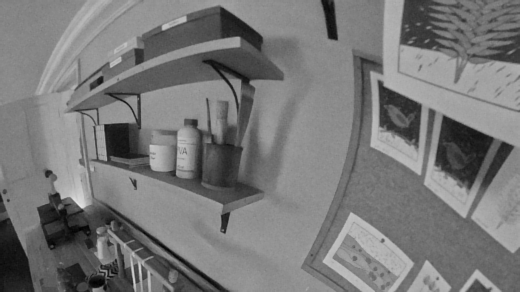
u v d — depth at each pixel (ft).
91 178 4.549
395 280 0.640
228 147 1.046
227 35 0.525
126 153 2.347
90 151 3.930
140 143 2.375
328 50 0.333
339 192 0.848
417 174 0.294
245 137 1.268
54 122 5.017
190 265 2.635
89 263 2.862
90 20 1.517
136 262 2.882
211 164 1.171
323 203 1.011
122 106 2.294
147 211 2.979
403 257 0.558
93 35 1.753
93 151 3.787
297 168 1.063
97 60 2.154
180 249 2.676
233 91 0.982
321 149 0.856
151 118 1.983
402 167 0.387
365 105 0.404
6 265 7.159
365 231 0.786
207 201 1.154
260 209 1.466
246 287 1.943
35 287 2.428
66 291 2.238
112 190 3.756
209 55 0.660
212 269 2.293
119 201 3.687
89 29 1.764
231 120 1.279
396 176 0.456
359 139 0.580
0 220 11.001
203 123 1.501
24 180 5.583
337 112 0.621
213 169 1.181
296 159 1.037
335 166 0.830
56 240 3.401
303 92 0.723
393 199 0.535
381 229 0.678
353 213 0.826
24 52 2.138
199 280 2.350
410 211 0.436
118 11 1.081
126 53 1.031
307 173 1.019
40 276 2.610
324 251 1.098
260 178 1.342
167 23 0.619
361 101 0.406
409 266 0.519
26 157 5.174
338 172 0.830
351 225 0.863
